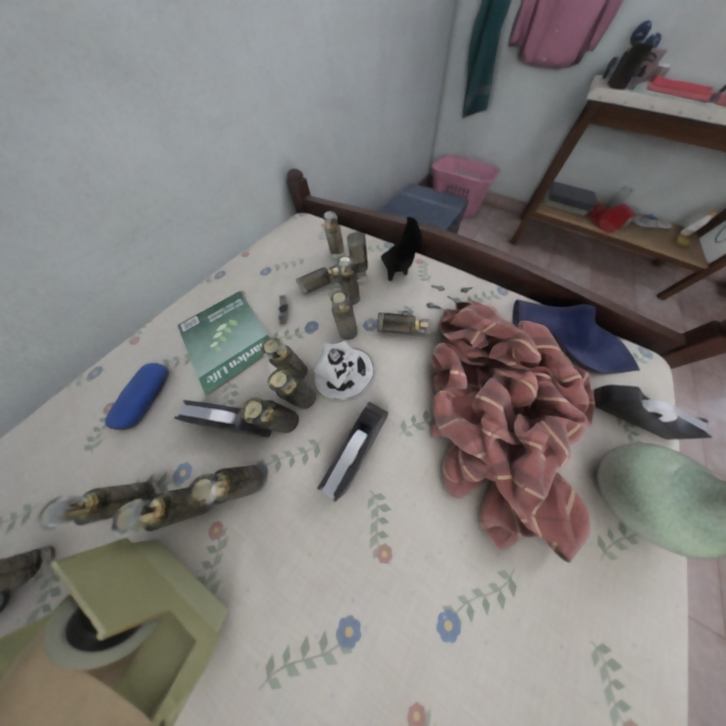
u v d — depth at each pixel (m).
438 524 0.348
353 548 0.330
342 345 0.422
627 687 0.256
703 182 1.099
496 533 0.317
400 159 1.375
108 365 0.484
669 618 0.284
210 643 0.231
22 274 0.385
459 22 1.123
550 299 0.604
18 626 0.272
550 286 0.575
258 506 0.354
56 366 0.482
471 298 0.587
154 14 0.372
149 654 0.229
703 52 0.838
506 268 0.606
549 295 0.596
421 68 1.105
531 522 0.273
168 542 0.326
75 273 0.446
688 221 1.240
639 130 0.861
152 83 0.413
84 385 0.458
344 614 0.292
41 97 0.321
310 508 0.355
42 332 0.440
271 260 0.662
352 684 0.261
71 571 0.218
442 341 0.520
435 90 1.321
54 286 0.427
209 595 0.292
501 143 1.447
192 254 0.636
